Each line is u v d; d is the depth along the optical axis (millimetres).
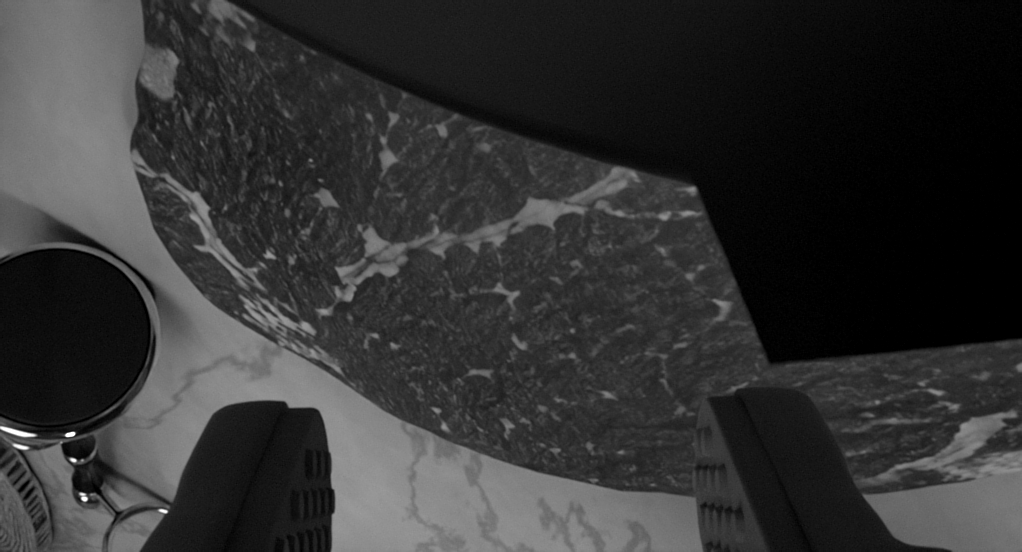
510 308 276
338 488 392
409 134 259
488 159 254
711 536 114
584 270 260
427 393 312
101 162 349
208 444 108
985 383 227
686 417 273
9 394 339
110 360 353
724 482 105
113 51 317
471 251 272
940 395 234
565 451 301
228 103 281
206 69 278
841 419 252
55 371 347
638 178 239
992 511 268
